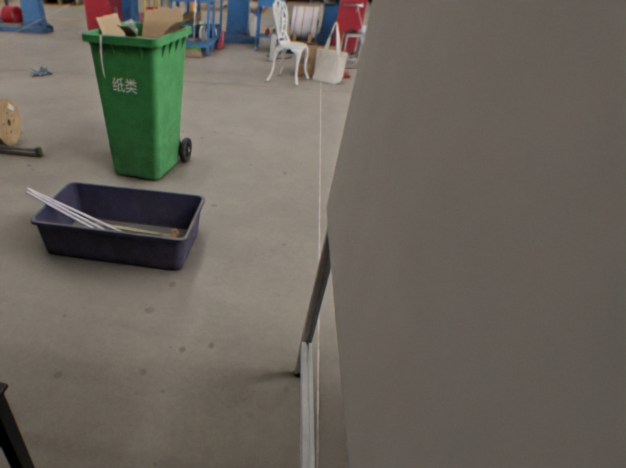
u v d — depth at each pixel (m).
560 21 0.326
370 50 1.060
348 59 6.875
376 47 0.993
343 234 1.103
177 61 3.247
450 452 0.408
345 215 1.110
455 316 0.433
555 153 0.312
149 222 3.004
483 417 0.360
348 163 1.164
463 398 0.397
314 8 7.351
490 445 0.345
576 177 0.287
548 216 0.310
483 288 0.387
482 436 0.358
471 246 0.419
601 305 0.253
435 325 0.478
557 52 0.324
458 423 0.400
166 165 3.607
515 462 0.312
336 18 7.424
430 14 0.635
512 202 0.358
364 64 1.117
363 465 0.677
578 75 0.298
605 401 0.241
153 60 2.931
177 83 3.357
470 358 0.394
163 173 3.594
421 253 0.548
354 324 0.858
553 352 0.287
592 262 0.264
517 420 0.315
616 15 0.270
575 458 0.257
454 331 0.431
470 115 0.458
